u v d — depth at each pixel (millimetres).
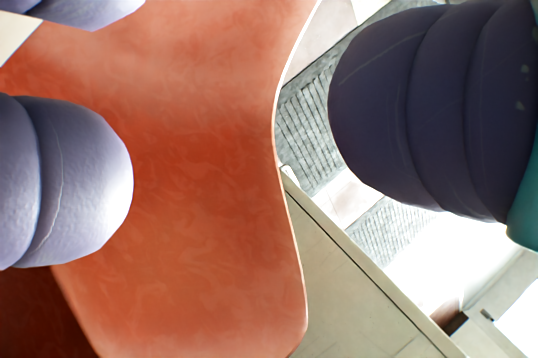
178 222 537
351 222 2095
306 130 1588
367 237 2241
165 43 647
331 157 1746
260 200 625
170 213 540
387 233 2336
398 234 2417
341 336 706
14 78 476
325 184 1823
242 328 484
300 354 711
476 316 4159
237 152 673
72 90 555
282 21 712
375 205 2123
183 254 506
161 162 596
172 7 626
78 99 558
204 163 636
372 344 684
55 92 530
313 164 1711
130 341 387
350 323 712
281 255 576
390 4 1477
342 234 796
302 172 1702
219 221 574
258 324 499
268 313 515
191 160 629
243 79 724
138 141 595
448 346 645
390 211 2225
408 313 690
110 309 389
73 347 626
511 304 4096
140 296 427
